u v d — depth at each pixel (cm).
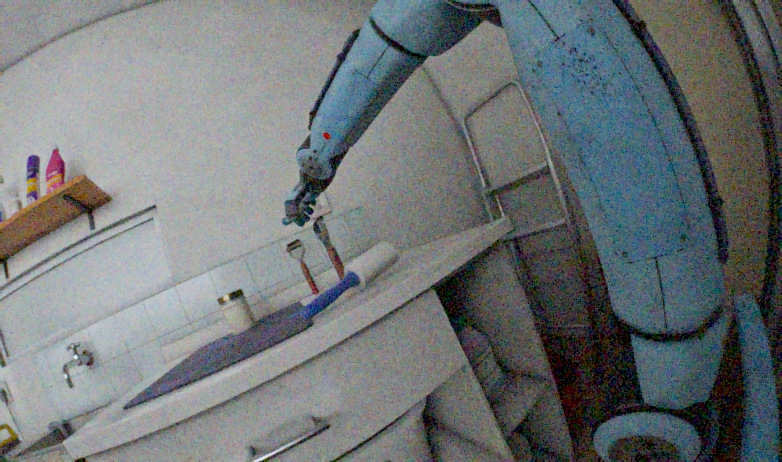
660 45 33.5
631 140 11.2
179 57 82.8
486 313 67.5
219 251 79.2
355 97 29.7
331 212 100.5
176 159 77.5
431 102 139.9
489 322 67.7
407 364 39.0
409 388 38.1
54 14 36.0
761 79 7.8
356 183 108.0
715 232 9.8
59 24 42.6
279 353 29.9
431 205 122.2
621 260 13.8
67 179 53.6
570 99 13.0
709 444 8.8
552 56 12.7
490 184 142.7
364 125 35.0
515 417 49.4
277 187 93.3
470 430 52.5
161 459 19.2
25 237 37.3
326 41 119.1
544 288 135.8
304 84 107.8
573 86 12.5
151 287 67.4
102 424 16.6
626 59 10.2
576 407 70.6
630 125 10.9
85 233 55.8
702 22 22.7
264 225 88.2
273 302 82.0
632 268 13.2
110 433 15.8
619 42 10.2
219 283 76.5
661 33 31.9
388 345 38.5
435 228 120.1
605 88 11.2
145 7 75.3
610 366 89.8
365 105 30.5
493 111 123.3
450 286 76.0
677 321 10.9
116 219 63.1
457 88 134.2
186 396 23.0
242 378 26.9
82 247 56.1
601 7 10.1
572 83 12.5
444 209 125.0
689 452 8.5
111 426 16.2
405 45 22.4
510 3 12.9
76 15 47.7
